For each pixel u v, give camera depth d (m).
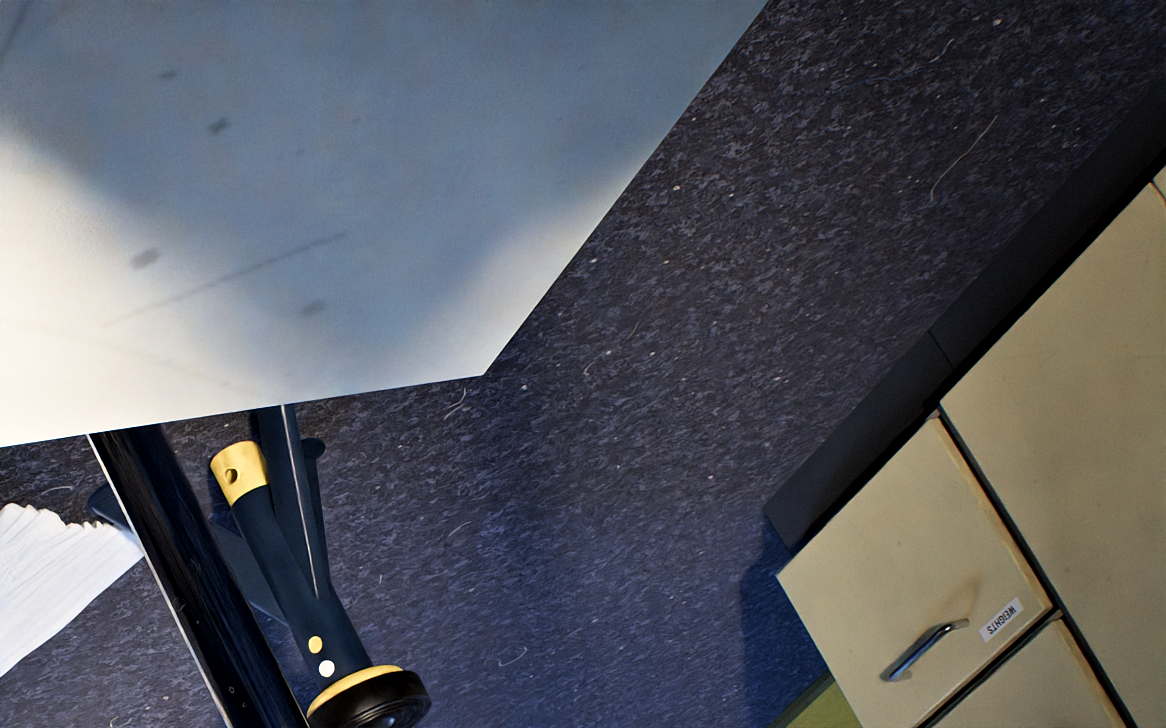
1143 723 2.617
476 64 0.458
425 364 0.554
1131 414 2.567
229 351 0.512
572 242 0.534
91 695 2.745
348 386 0.548
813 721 4.087
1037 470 2.682
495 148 0.487
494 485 2.716
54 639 2.582
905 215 2.564
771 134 2.292
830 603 2.968
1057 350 2.633
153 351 0.500
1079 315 2.602
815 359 2.791
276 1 0.416
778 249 2.508
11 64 0.401
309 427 2.413
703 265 2.468
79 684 2.706
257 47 0.426
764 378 2.776
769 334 2.679
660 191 2.298
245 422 2.349
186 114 0.434
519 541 2.882
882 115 2.350
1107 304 2.569
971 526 2.771
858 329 2.769
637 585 3.174
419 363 0.552
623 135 0.503
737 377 2.742
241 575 2.310
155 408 0.520
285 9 0.419
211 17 0.413
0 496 2.273
